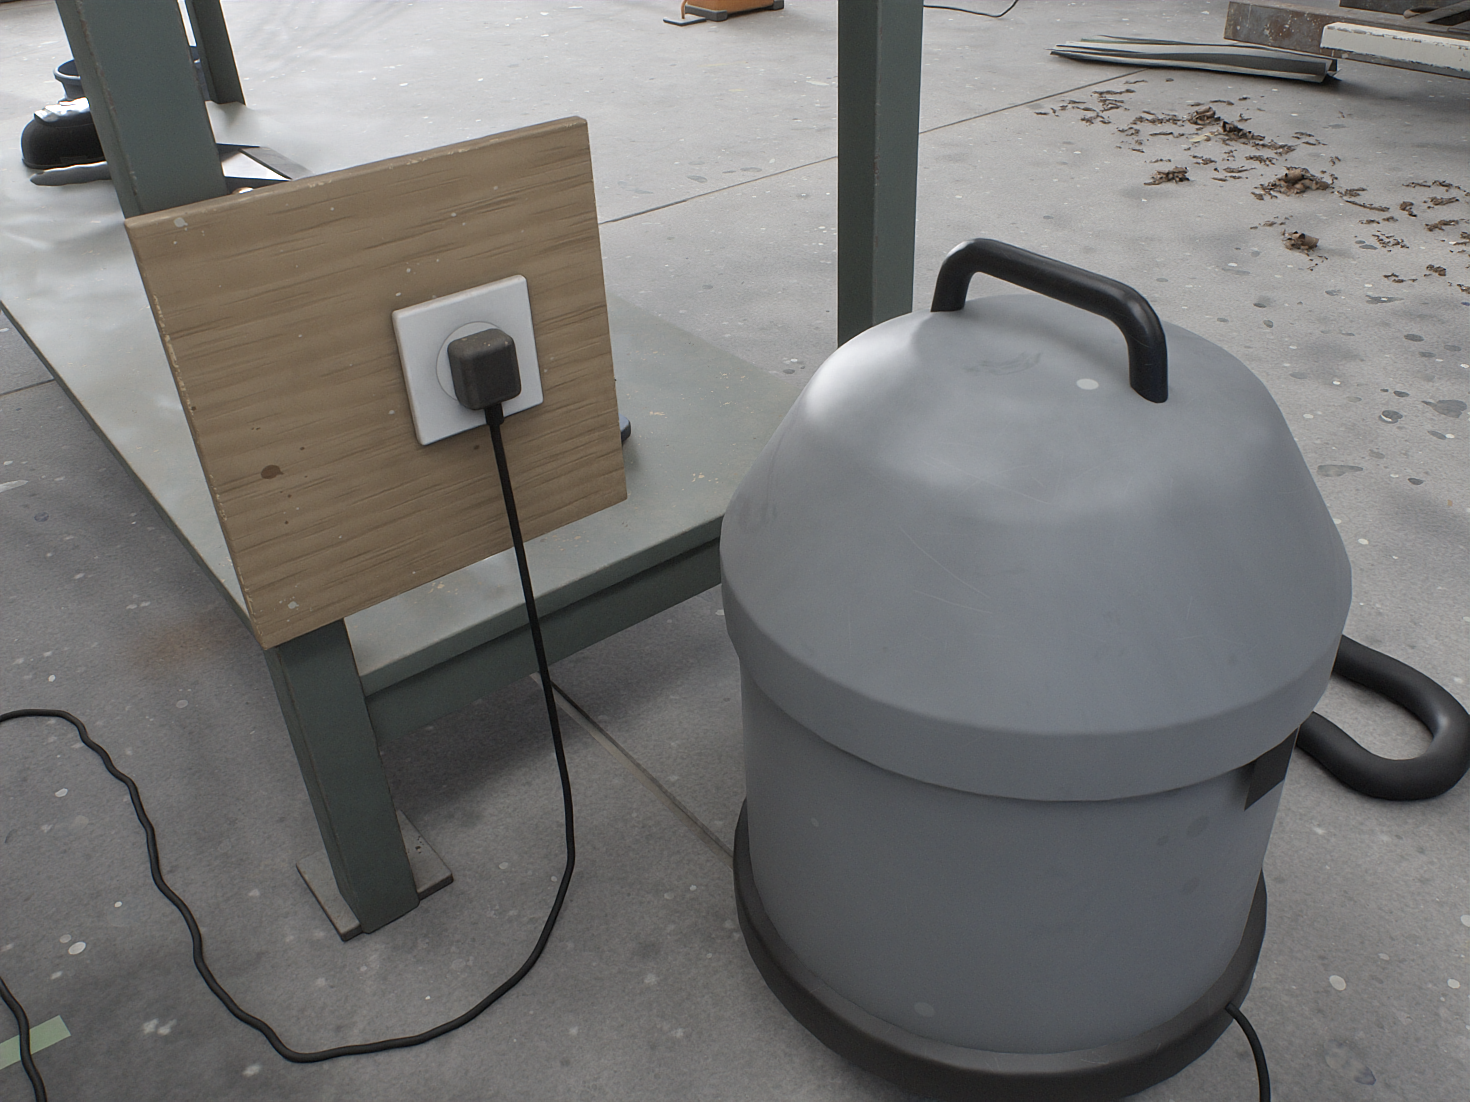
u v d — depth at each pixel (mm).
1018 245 2030
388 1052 842
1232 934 740
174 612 1275
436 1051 842
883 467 608
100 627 1259
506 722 1115
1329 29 2291
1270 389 1581
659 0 3880
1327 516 663
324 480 728
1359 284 1843
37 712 1145
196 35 2069
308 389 699
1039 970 681
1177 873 655
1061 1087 719
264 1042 853
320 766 832
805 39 3344
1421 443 1455
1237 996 758
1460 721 1020
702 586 1002
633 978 884
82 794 1061
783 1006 860
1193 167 2323
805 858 722
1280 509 609
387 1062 836
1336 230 2028
